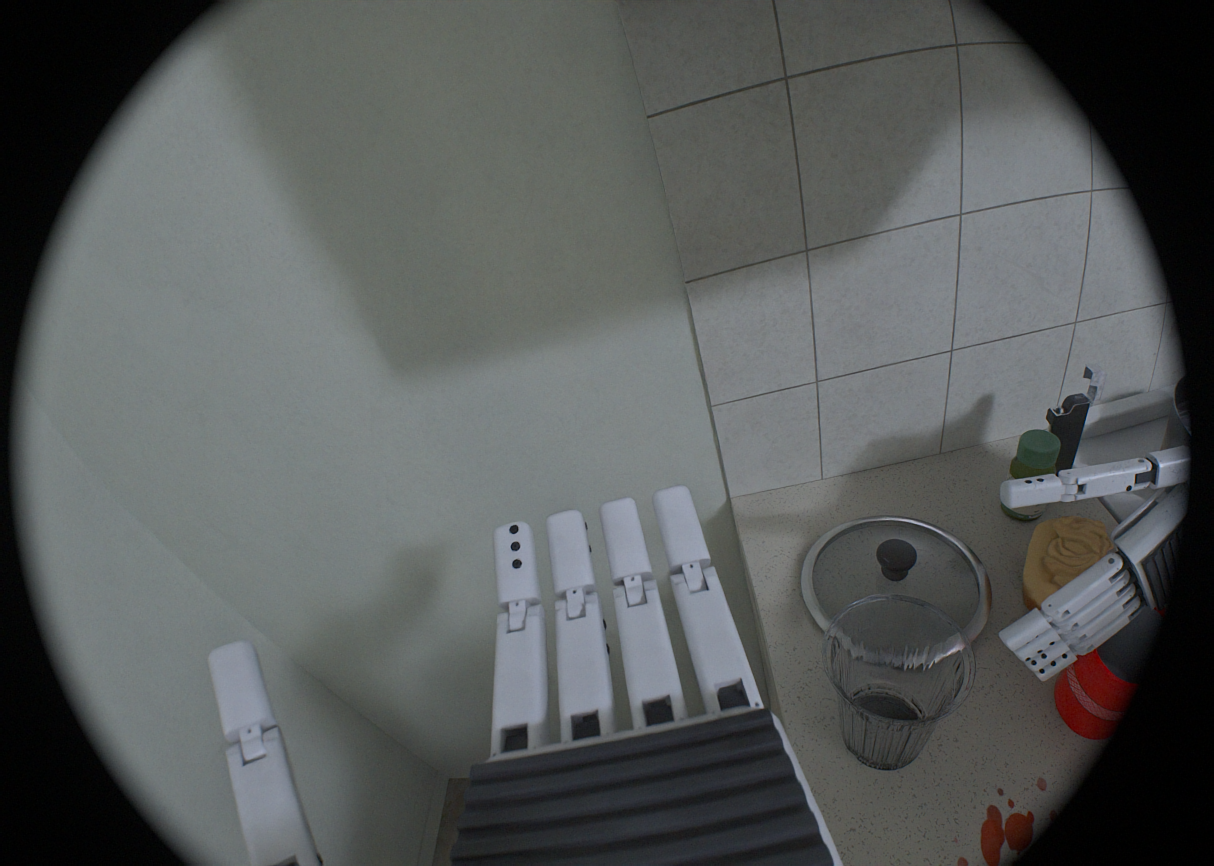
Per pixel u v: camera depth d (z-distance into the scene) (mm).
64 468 632
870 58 366
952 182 421
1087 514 479
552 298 510
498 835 99
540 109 407
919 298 491
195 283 501
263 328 534
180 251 479
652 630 152
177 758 687
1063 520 437
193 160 424
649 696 137
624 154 428
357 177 441
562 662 150
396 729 1165
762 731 110
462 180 443
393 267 493
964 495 553
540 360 554
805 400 569
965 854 308
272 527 733
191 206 451
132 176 428
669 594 804
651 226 465
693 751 108
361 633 902
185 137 410
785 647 487
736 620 844
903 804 353
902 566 454
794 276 483
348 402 593
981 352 524
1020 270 466
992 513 523
